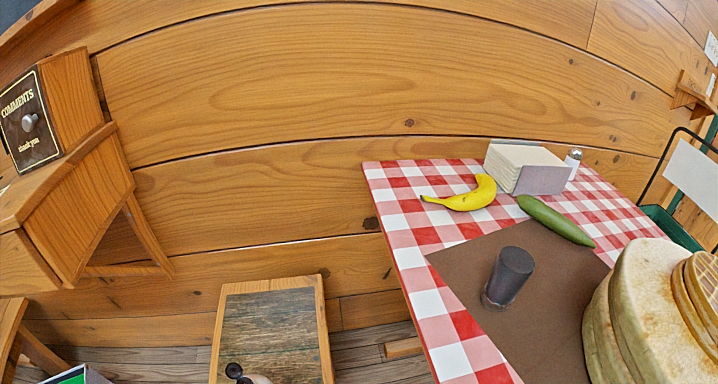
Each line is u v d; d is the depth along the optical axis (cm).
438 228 45.0
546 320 32.9
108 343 81.4
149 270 54.1
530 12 43.8
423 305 33.9
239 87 43.4
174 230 59.3
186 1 28.6
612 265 41.6
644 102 65.4
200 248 65.4
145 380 78.3
